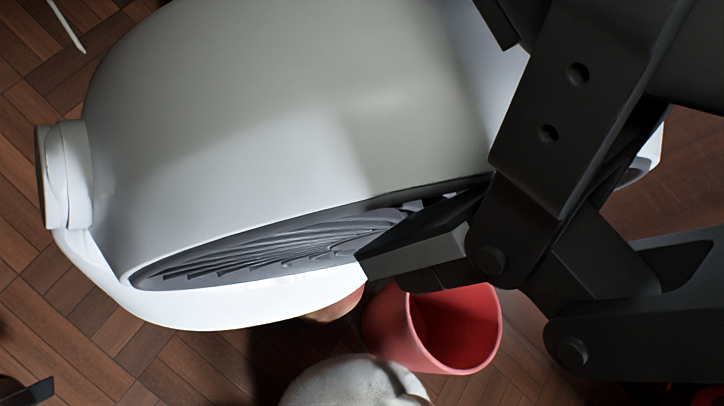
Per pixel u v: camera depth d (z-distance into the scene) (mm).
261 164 115
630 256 94
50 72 486
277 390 502
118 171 132
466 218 103
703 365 71
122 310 457
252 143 114
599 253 93
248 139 114
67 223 149
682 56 57
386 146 112
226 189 118
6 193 438
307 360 526
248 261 197
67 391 416
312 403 452
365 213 150
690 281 76
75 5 517
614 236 96
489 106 113
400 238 114
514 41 74
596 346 85
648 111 83
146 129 125
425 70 110
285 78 112
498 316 531
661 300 76
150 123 124
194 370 472
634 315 77
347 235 179
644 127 80
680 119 411
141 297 246
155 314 260
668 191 458
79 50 506
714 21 53
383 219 157
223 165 117
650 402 653
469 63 111
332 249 198
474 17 113
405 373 473
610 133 63
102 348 440
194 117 118
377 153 112
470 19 113
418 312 596
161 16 129
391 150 112
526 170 73
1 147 446
